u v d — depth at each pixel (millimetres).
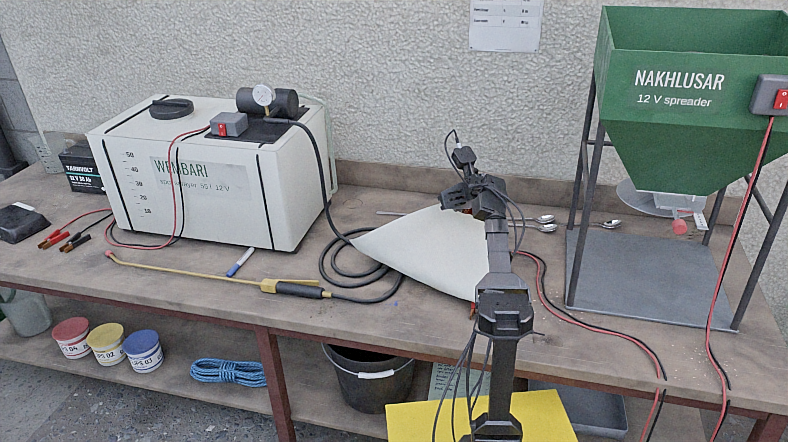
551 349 1314
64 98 2227
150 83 2086
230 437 1857
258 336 1513
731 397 1193
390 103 1884
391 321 1408
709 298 1438
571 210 1683
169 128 1614
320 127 1729
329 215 1672
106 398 2008
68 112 2260
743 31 1342
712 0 1493
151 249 1704
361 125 1955
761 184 1714
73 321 1959
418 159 1969
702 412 1893
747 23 1331
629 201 1401
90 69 2121
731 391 1198
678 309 1406
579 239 1317
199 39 1939
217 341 1997
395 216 1828
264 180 1520
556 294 1480
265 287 1503
